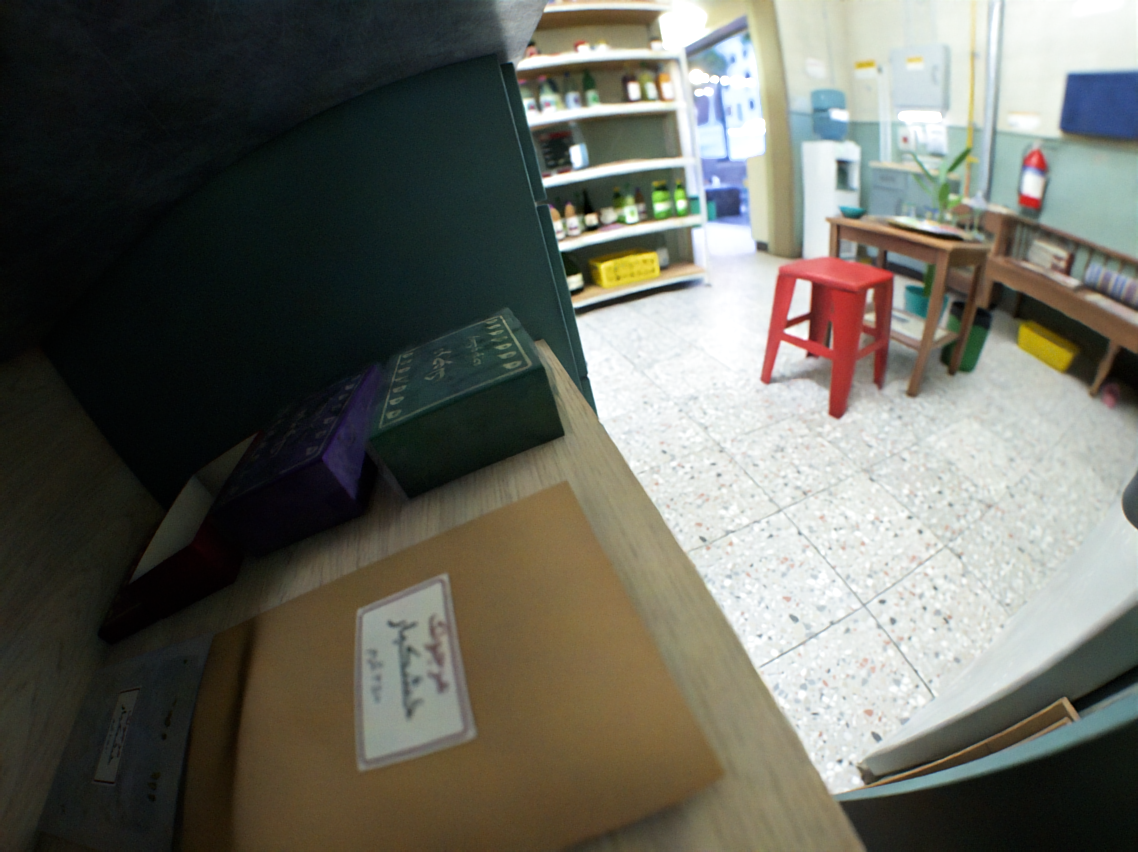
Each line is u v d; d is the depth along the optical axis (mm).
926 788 128
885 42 1064
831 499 849
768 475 947
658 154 1823
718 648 140
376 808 92
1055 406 886
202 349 266
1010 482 734
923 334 916
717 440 1084
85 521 199
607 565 163
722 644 141
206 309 245
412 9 100
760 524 844
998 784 81
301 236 253
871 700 521
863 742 477
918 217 980
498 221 317
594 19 1084
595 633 135
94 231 97
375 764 103
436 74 199
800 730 524
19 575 105
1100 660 105
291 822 86
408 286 328
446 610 147
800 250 2514
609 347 1705
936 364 1199
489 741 107
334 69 130
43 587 129
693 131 1520
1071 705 122
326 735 112
